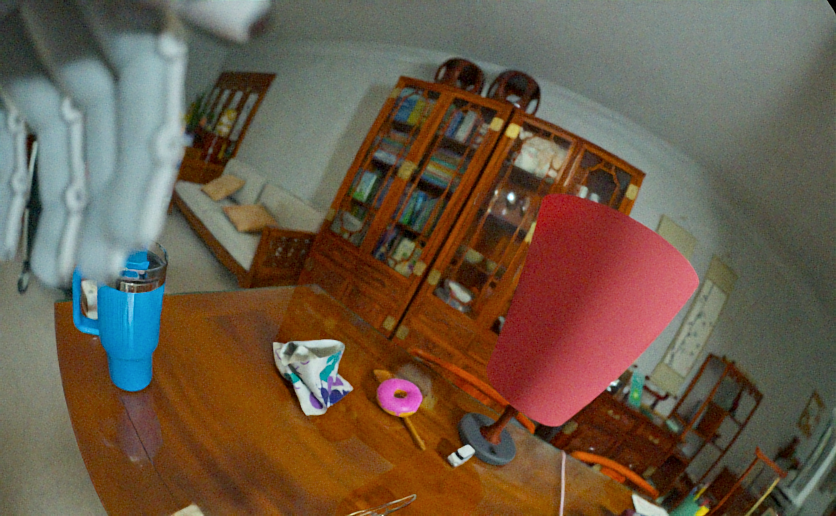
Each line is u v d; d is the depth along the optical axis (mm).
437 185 1731
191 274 1946
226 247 1970
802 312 719
